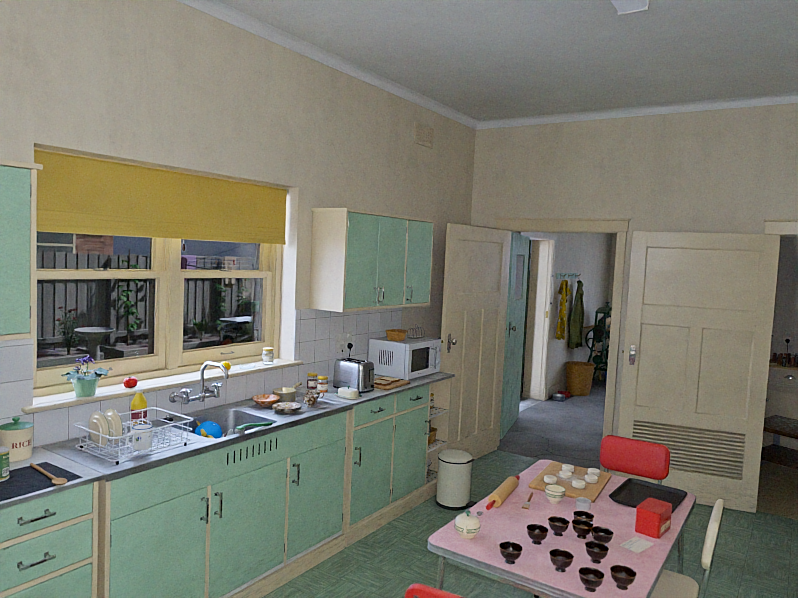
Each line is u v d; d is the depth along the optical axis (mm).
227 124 3383
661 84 4300
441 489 4396
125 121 2887
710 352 4605
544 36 3484
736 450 4593
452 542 2263
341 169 4221
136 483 2513
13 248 2258
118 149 2869
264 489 3128
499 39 3565
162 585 2656
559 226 5368
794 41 3386
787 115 4423
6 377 2532
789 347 6371
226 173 3403
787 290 6365
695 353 4629
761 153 4521
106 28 2777
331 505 3597
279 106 3695
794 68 3834
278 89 3678
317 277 4000
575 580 2033
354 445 3737
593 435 6425
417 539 3892
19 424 2495
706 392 4628
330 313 4229
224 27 3316
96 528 2380
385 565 3549
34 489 2198
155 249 3303
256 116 3551
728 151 4640
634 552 2250
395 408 4089
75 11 2658
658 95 4581
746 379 4532
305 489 3393
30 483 2249
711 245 4556
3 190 2215
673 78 4151
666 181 4890
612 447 3397
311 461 3417
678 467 4712
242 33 3421
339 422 3602
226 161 3397
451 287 4932
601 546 2192
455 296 4991
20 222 2271
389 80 4506
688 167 4797
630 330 4778
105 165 2909
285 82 3721
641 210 5002
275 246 3953
